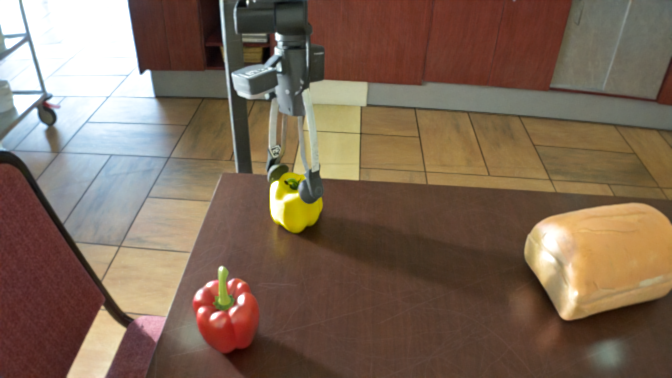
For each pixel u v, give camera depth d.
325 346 0.620
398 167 2.247
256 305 0.578
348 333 0.637
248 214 0.824
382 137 2.454
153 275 1.682
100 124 2.515
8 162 0.744
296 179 0.777
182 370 0.583
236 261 0.736
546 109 2.652
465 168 2.256
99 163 2.223
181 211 1.963
